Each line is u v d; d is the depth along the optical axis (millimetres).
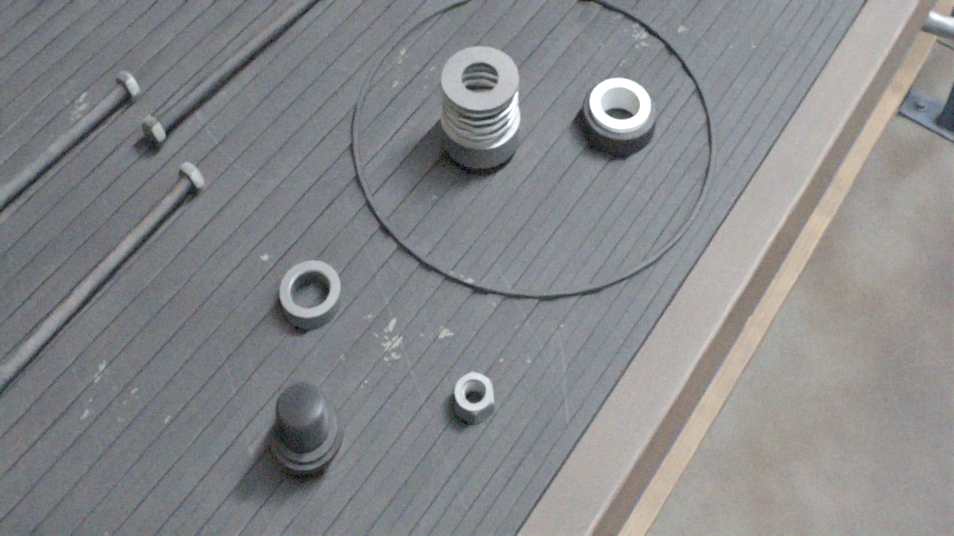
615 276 392
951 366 1451
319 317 380
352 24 470
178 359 378
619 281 393
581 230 406
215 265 401
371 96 446
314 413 336
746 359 1204
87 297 389
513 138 416
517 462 355
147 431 362
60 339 384
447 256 400
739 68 451
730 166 422
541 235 405
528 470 353
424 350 378
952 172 1637
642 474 377
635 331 382
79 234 408
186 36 468
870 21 473
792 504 1348
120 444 361
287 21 463
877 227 1582
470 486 350
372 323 386
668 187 418
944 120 1669
